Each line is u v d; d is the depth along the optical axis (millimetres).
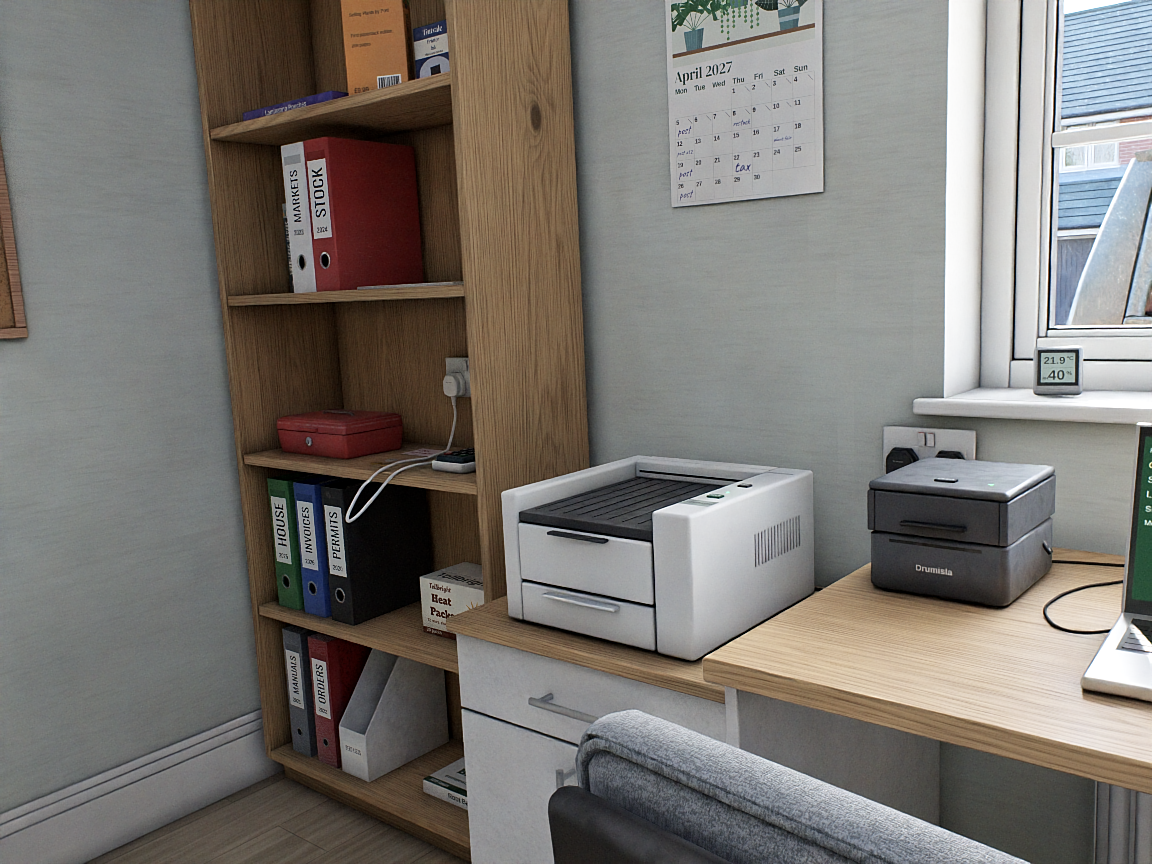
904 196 1584
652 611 1442
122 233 2134
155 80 2170
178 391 2251
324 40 2347
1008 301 1662
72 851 2119
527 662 1586
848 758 1374
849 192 1639
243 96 2250
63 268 2047
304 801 2347
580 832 388
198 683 2333
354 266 2067
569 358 1965
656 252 1895
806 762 1276
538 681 1577
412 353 2316
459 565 2168
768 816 353
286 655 2365
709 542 1421
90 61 2065
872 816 335
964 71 1566
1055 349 1543
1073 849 1570
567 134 1920
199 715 2341
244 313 2284
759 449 1817
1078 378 1521
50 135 2014
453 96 1712
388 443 2244
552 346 1924
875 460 1679
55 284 2037
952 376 1613
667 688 1390
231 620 2388
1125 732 899
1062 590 1290
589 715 1472
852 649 1122
